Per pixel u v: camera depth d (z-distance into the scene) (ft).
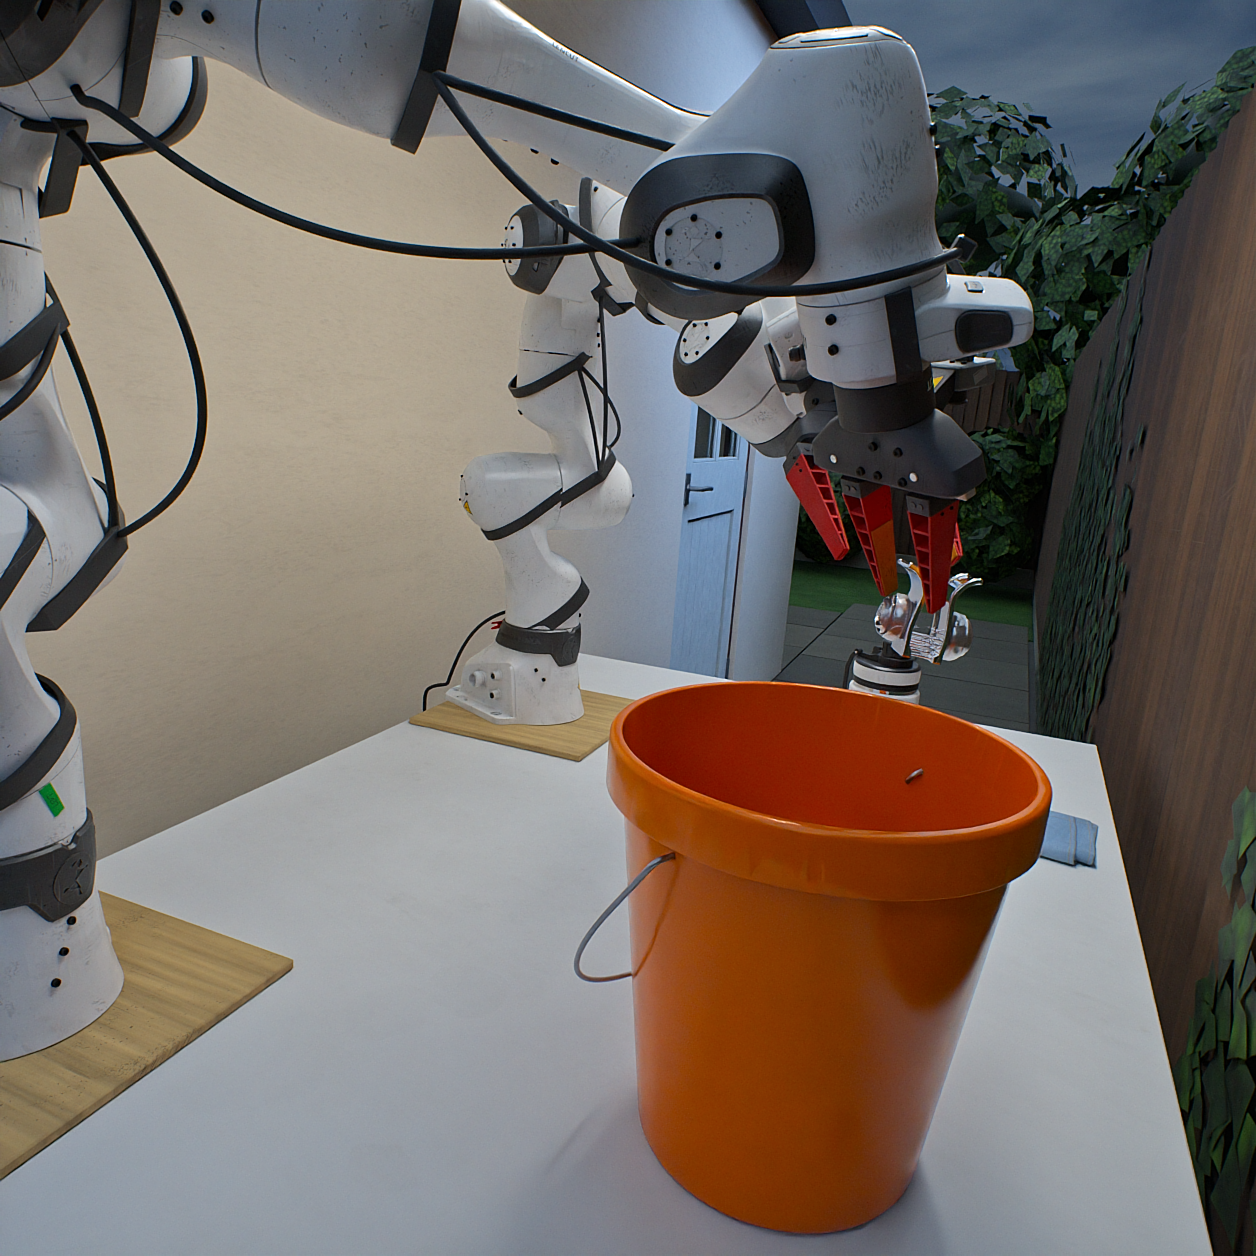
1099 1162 2.030
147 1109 1.988
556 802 3.672
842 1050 1.622
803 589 23.701
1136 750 4.721
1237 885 2.777
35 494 1.995
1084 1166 2.015
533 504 4.204
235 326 4.003
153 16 1.633
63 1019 2.134
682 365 2.834
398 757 4.013
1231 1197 2.252
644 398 8.342
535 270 3.679
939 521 1.968
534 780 3.871
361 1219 1.761
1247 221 4.283
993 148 25.987
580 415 4.177
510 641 4.439
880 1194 1.797
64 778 2.092
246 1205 1.773
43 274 1.926
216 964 2.450
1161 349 6.470
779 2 9.402
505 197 5.773
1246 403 3.656
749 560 12.652
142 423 3.657
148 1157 1.866
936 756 2.112
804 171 1.614
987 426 25.790
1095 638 7.569
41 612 2.023
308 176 4.254
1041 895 3.201
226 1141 1.919
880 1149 1.737
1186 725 3.715
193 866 2.994
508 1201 1.824
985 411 25.702
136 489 3.678
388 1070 2.153
